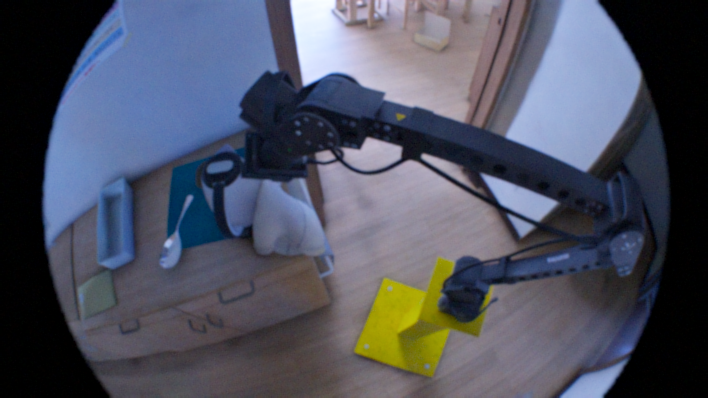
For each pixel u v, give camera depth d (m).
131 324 0.742
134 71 0.551
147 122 0.707
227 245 0.738
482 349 1.398
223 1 0.538
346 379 1.348
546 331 1.408
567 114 1.006
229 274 0.700
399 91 2.313
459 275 0.575
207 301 0.816
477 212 1.797
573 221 1.752
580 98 0.894
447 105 2.245
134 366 1.256
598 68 0.718
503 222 1.761
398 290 1.566
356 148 0.329
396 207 1.817
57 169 0.539
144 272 0.690
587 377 1.051
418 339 1.436
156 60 0.570
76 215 0.760
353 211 1.806
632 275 1.493
